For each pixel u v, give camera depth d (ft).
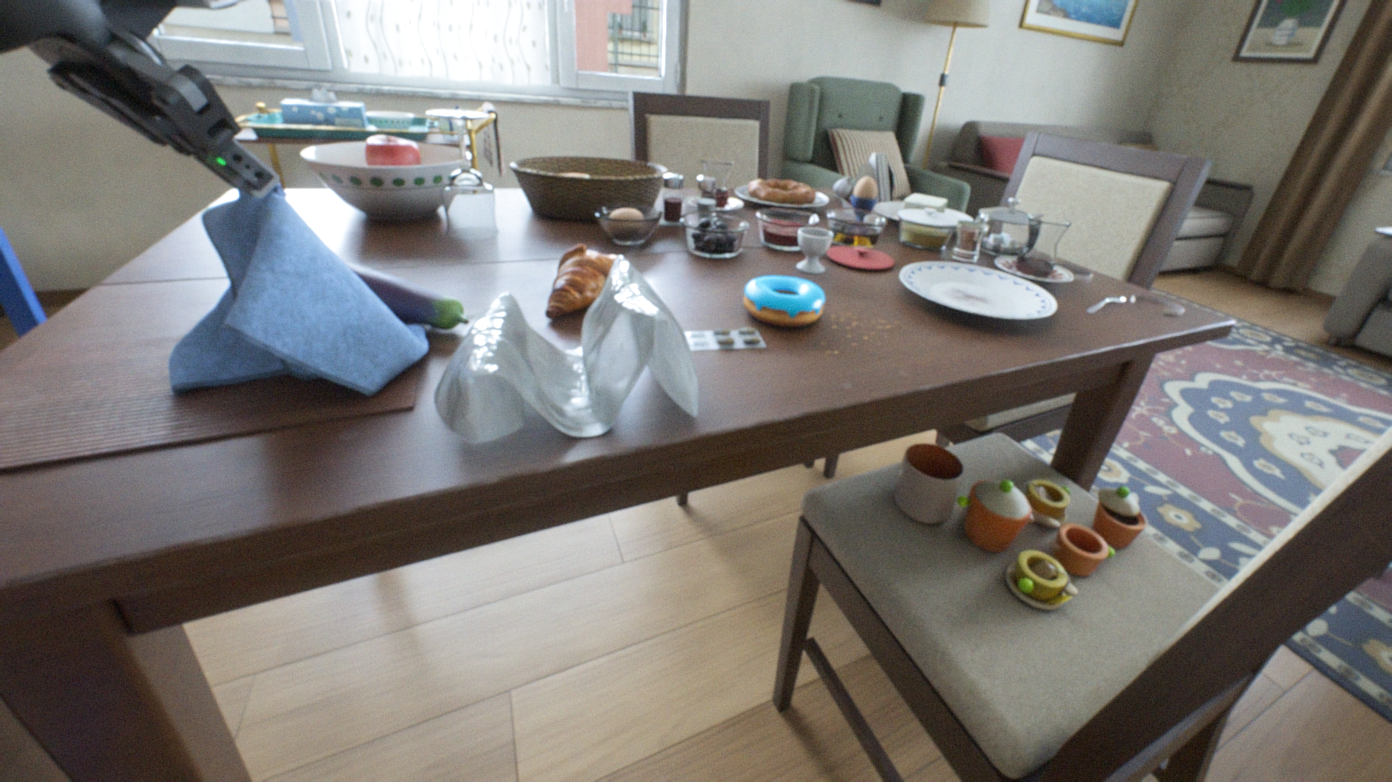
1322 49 11.002
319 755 2.770
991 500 2.255
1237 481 5.543
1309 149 11.284
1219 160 12.750
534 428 1.351
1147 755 1.811
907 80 10.441
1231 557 4.581
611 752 2.899
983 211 3.182
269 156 6.849
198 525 1.007
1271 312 10.544
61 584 0.908
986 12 9.215
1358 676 3.693
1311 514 1.104
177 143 1.166
